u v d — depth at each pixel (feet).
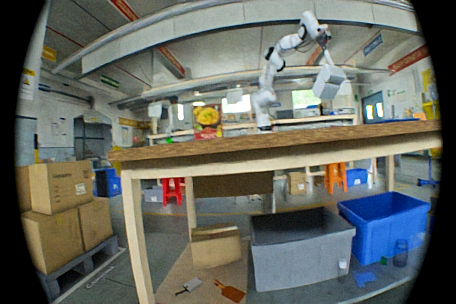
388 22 7.263
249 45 18.222
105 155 20.017
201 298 2.308
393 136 1.541
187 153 1.730
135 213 1.986
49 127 13.119
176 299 2.277
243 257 3.299
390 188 3.466
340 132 1.523
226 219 7.266
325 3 7.767
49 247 2.544
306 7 7.961
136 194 2.047
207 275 2.839
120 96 25.630
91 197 4.240
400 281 1.639
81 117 16.162
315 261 2.270
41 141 12.127
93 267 3.761
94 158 17.758
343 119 11.170
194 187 2.863
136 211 2.011
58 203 3.091
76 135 16.759
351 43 16.839
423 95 12.432
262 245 2.292
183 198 11.221
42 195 2.880
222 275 2.817
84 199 3.964
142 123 29.474
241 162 1.789
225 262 3.124
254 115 27.692
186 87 11.042
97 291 2.957
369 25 10.778
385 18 7.263
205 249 3.053
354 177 9.029
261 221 3.390
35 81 4.458
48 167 2.883
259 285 2.338
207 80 10.941
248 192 2.744
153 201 10.772
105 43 9.448
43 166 2.855
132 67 19.087
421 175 7.421
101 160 19.131
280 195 9.775
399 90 16.395
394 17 7.127
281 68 4.860
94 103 18.736
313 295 2.052
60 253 2.801
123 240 5.507
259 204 8.727
